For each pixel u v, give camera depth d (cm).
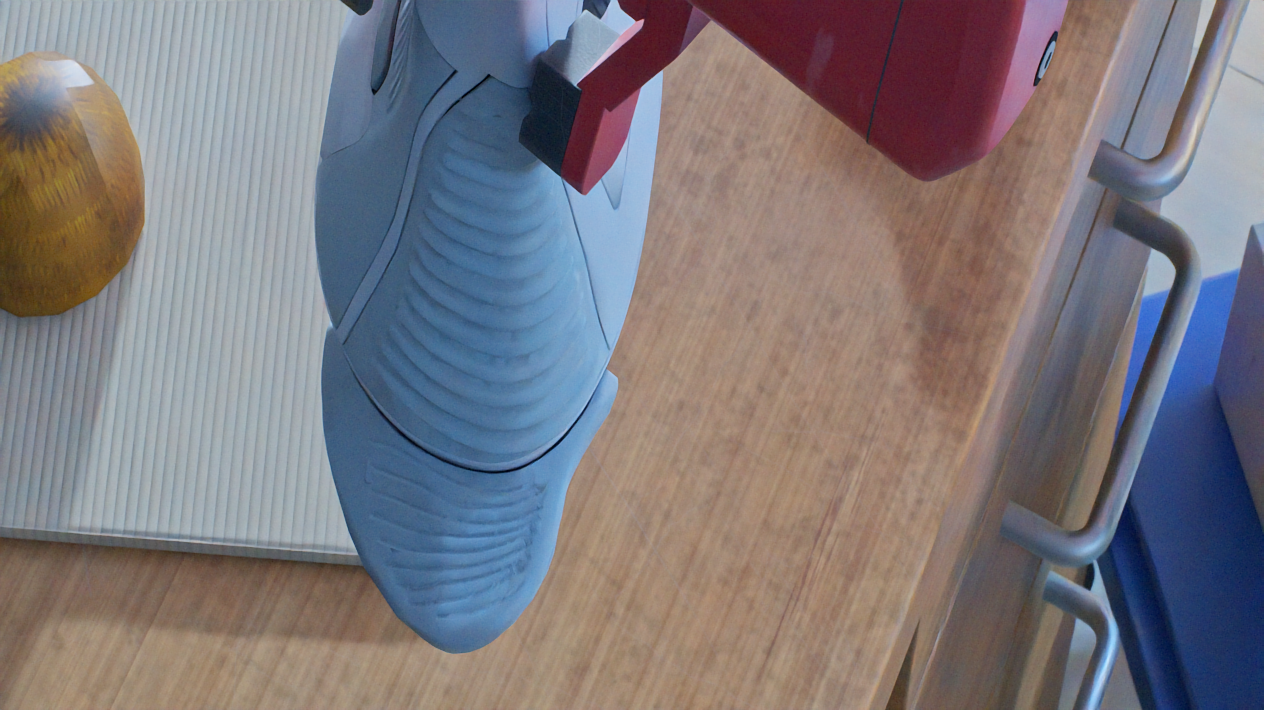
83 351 90.4
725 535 89.3
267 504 88.6
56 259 89.6
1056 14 58.3
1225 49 106.3
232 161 93.2
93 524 88.2
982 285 92.9
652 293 92.4
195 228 92.2
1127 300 138.6
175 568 88.3
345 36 68.4
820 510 89.7
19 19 95.0
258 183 92.9
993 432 108.5
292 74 94.5
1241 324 156.4
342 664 87.3
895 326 92.2
